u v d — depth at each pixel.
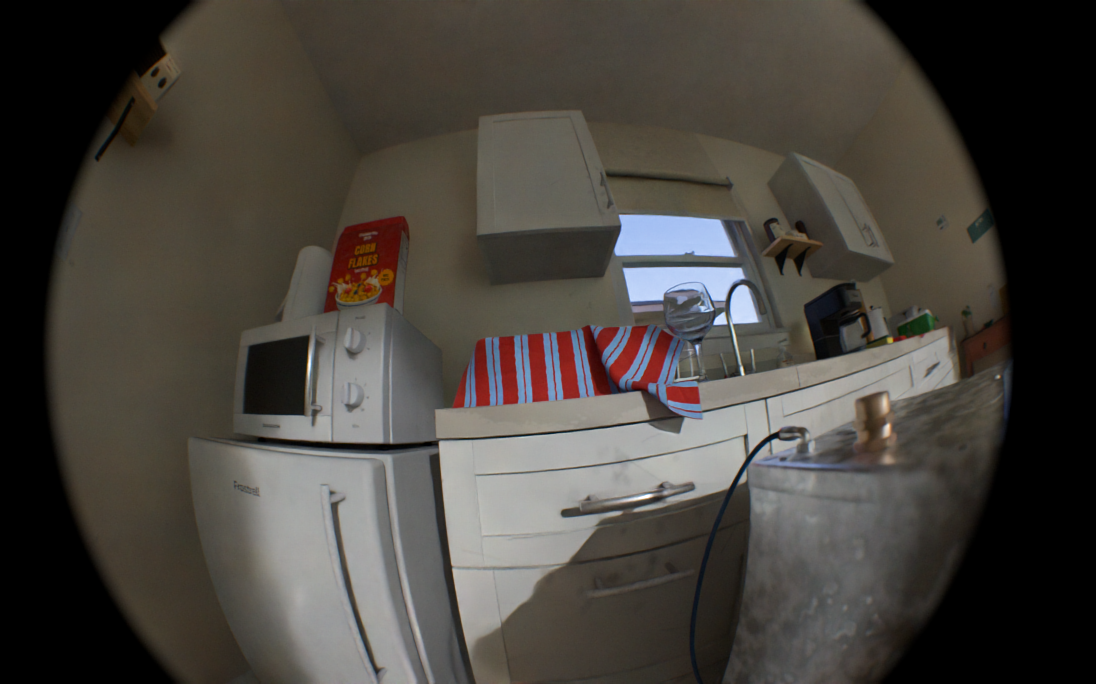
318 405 0.458
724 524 0.310
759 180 1.242
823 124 0.897
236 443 0.391
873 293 1.037
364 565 0.286
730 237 1.223
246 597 0.247
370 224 0.671
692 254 1.177
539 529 0.333
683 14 0.601
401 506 0.385
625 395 0.358
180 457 0.356
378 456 0.387
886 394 0.073
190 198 0.371
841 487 0.078
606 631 0.285
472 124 1.328
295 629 0.241
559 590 0.302
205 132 0.331
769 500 0.135
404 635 0.269
